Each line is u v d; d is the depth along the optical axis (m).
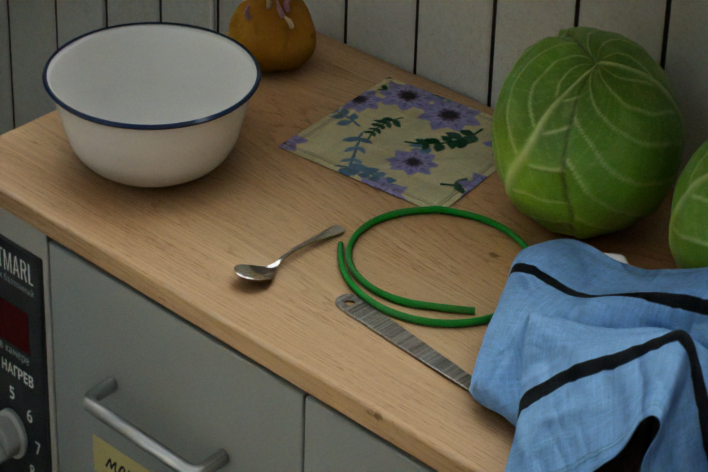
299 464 1.383
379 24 1.811
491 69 1.729
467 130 1.681
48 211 1.522
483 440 1.275
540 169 1.456
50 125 1.655
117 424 1.470
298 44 1.750
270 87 1.743
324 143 1.646
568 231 1.493
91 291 1.509
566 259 1.382
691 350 1.165
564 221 1.476
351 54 1.815
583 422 1.183
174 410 1.476
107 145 1.505
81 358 1.548
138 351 1.487
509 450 1.266
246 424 1.415
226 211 1.535
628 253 1.504
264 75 1.765
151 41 1.653
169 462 1.433
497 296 1.438
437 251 1.494
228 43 1.630
